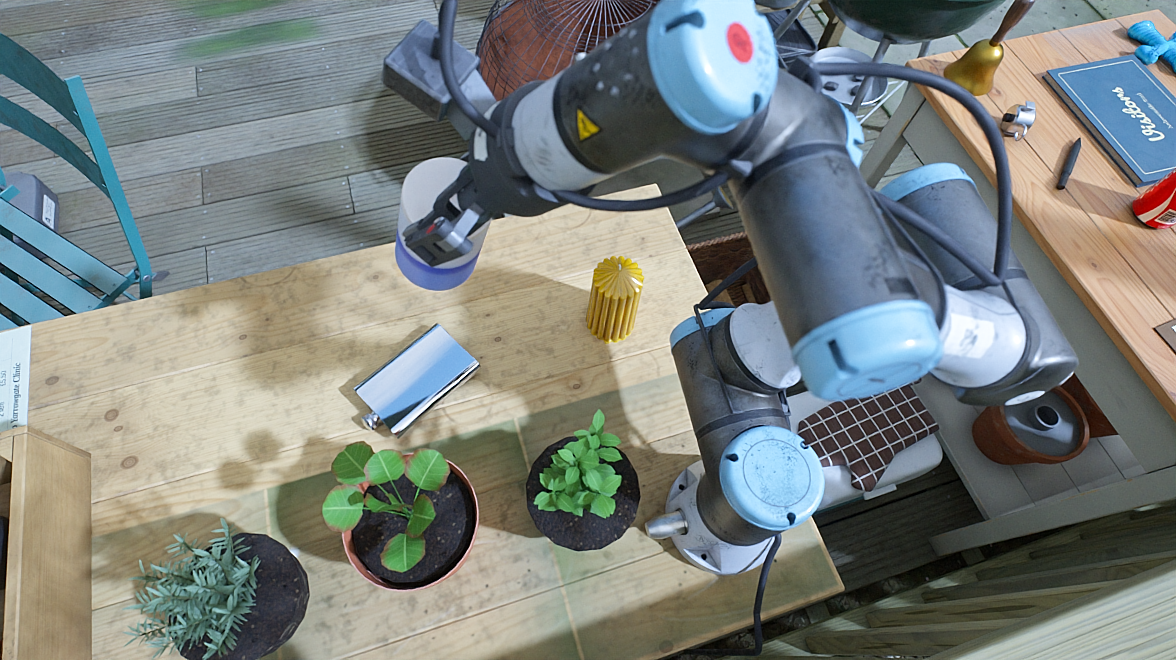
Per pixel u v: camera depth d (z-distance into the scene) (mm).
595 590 696
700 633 680
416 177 495
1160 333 876
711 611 691
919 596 1268
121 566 688
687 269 897
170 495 725
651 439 779
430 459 597
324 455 753
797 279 296
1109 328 891
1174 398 833
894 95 2105
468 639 669
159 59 2050
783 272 304
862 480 1169
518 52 1711
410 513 611
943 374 412
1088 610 539
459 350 797
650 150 312
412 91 374
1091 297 905
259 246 1731
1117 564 833
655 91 276
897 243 474
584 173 348
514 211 403
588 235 917
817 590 705
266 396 785
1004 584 1037
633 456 768
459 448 763
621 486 649
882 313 272
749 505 543
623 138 307
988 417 1298
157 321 826
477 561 705
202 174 1838
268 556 604
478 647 666
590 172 345
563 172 352
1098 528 1313
